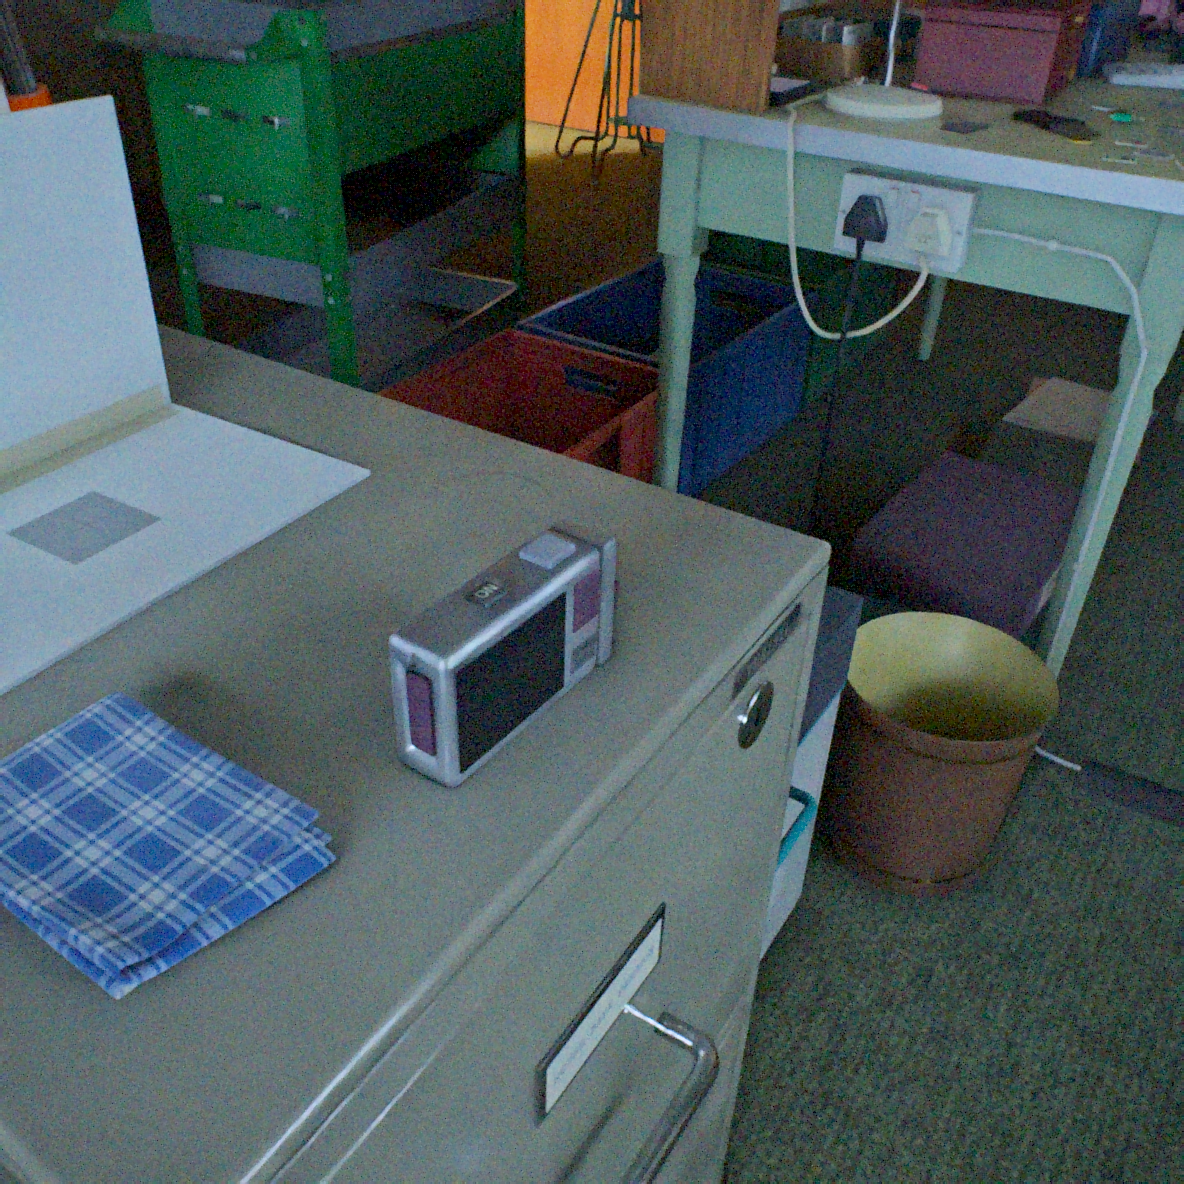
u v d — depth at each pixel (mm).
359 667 458
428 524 555
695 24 1276
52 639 463
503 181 2355
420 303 2666
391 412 661
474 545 539
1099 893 1307
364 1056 315
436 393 1875
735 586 516
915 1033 1145
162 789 384
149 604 488
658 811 460
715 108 1298
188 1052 312
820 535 1969
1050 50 1332
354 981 333
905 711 1383
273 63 1742
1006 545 1670
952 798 1185
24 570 505
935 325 2617
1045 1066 1118
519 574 410
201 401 665
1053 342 2786
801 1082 1096
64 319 579
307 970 336
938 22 1375
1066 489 1823
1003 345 2759
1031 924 1266
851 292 1295
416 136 2002
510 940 375
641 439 1796
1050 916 1276
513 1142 442
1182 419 2408
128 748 400
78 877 350
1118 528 2021
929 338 2632
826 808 1409
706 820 522
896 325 2853
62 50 3018
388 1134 344
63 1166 284
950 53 1385
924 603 1654
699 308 2379
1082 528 1323
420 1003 333
